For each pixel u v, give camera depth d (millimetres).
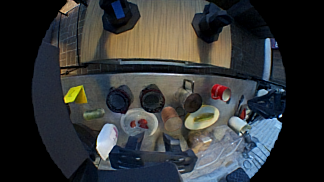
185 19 376
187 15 369
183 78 423
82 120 404
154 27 373
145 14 345
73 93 308
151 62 1103
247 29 1248
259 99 117
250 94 562
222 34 422
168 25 378
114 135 376
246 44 1360
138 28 364
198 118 427
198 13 362
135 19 339
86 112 360
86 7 761
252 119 651
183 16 369
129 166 106
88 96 376
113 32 342
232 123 531
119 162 108
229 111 551
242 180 184
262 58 1580
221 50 451
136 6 316
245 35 1290
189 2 342
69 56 966
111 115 422
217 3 819
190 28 394
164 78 410
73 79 337
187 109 331
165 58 425
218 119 549
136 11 326
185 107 327
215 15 257
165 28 381
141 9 332
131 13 304
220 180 286
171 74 410
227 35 427
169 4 339
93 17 297
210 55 451
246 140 347
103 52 369
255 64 1570
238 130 457
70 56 971
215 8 318
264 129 569
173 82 421
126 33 362
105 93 387
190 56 438
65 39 850
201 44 427
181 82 427
